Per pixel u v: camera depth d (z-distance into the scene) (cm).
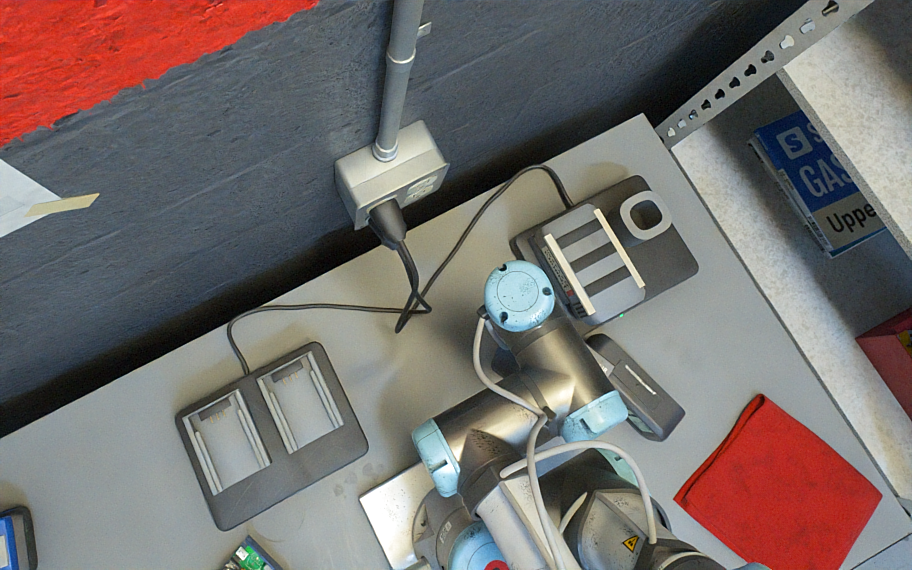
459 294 101.0
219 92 47.5
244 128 55.0
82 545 92.1
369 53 53.5
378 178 73.3
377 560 91.8
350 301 100.6
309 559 91.8
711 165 114.0
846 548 92.0
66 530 92.5
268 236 89.5
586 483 72.0
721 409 97.1
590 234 91.6
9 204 47.3
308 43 47.3
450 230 103.5
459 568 71.7
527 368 68.0
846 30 86.8
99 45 36.4
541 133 114.7
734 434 95.7
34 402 113.8
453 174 110.5
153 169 53.7
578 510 71.2
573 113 112.4
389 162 73.8
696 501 93.2
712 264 102.4
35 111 39.1
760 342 99.6
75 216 54.7
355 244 124.8
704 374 98.3
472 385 97.7
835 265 109.8
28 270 60.3
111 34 36.1
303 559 91.8
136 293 83.8
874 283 109.1
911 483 101.6
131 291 81.9
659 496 94.1
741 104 116.8
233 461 90.7
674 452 95.6
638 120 108.3
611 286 89.9
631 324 100.1
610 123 139.4
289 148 63.9
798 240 110.8
